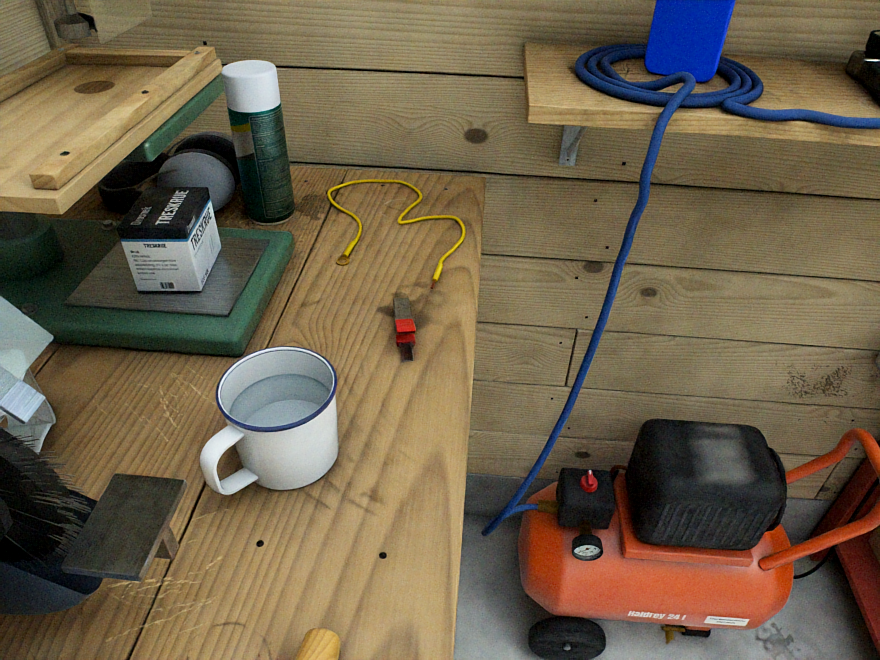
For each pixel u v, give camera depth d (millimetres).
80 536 322
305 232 789
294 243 769
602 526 1086
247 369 498
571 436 1316
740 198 948
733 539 1023
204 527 463
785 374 1160
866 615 1221
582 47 817
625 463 1356
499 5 809
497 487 1447
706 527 1011
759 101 676
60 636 398
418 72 877
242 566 440
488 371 1220
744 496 962
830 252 992
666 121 633
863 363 1127
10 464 296
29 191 394
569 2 799
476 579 1397
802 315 1073
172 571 436
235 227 794
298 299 681
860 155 888
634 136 903
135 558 313
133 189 779
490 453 1373
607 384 1214
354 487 494
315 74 886
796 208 950
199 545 452
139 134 478
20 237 637
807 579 1405
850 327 1080
